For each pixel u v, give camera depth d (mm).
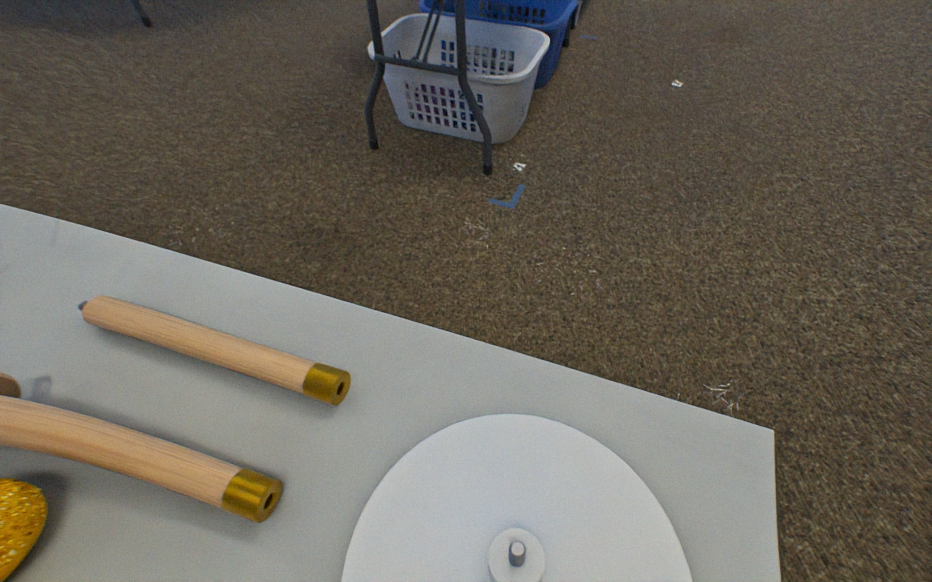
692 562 291
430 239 1569
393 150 1888
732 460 329
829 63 2256
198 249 1546
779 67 2255
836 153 1832
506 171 1798
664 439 338
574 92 2155
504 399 357
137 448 310
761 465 327
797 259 1495
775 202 1665
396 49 1972
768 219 1611
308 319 407
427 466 318
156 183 1759
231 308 415
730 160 1820
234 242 1565
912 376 1242
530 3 2236
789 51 2346
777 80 2183
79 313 413
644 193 1705
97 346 392
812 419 1166
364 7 2767
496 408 353
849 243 1536
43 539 308
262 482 300
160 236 1584
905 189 1691
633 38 2483
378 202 1689
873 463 1105
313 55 2397
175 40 2480
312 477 323
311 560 292
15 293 428
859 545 1006
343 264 1500
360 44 2473
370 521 297
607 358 1274
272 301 419
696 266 1481
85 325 405
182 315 411
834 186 1712
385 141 1927
